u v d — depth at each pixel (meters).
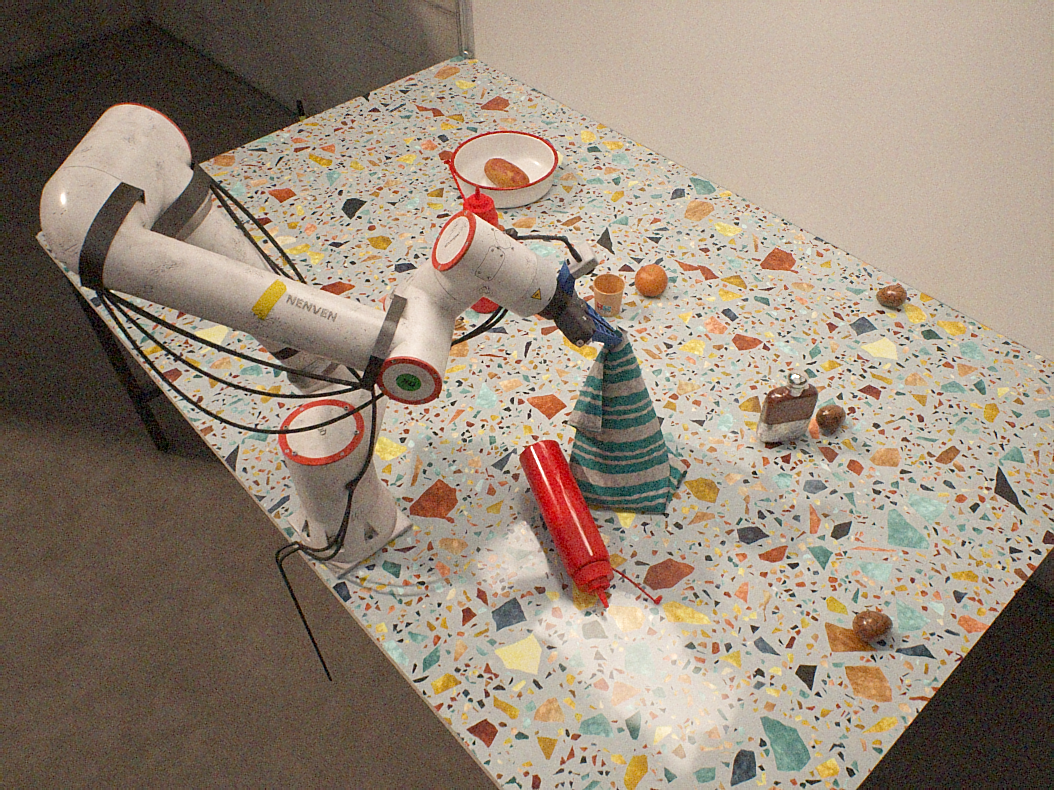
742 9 1.625
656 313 1.623
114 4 4.109
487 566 1.258
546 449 1.277
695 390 1.487
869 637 1.139
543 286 1.047
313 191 1.924
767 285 1.671
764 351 1.548
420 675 1.146
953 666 1.137
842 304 1.629
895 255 1.651
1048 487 1.331
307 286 0.981
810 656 1.152
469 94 2.208
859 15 1.456
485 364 1.541
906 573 1.234
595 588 1.187
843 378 1.498
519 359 1.548
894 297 1.590
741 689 1.123
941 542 1.268
